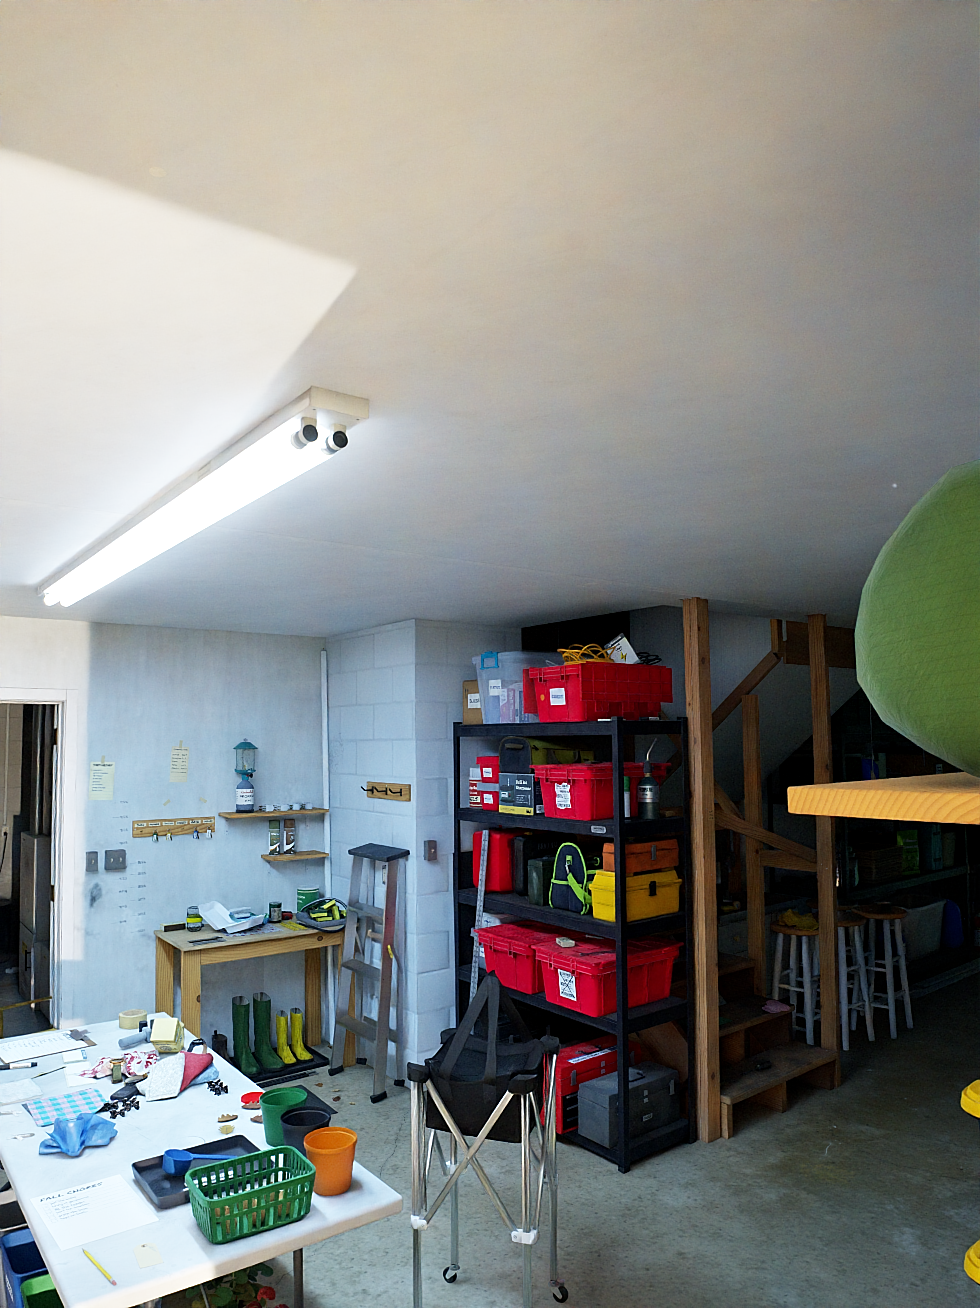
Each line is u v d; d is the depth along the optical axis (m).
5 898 7.485
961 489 0.587
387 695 4.917
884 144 0.923
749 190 1.013
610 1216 3.278
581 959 3.763
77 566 3.043
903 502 2.417
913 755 6.570
